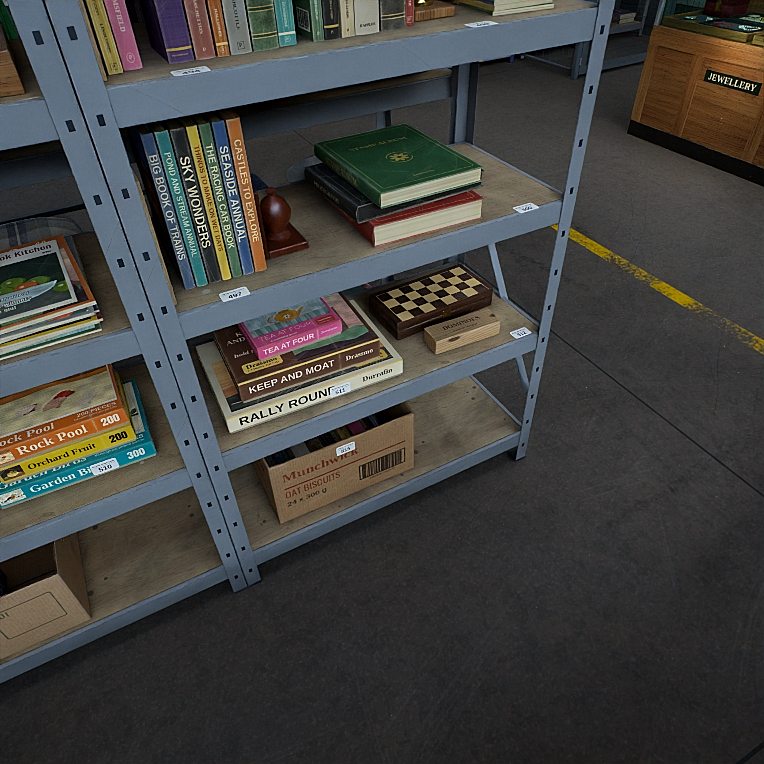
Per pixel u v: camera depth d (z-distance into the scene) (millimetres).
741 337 2242
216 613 1487
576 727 1267
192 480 1222
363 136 1290
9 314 928
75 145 773
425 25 970
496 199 1284
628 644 1395
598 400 2013
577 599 1483
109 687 1362
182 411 1107
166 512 1578
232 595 1522
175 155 919
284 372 1268
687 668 1350
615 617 1445
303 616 1474
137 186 874
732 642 1390
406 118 4239
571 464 1808
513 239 2867
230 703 1327
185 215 972
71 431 1128
